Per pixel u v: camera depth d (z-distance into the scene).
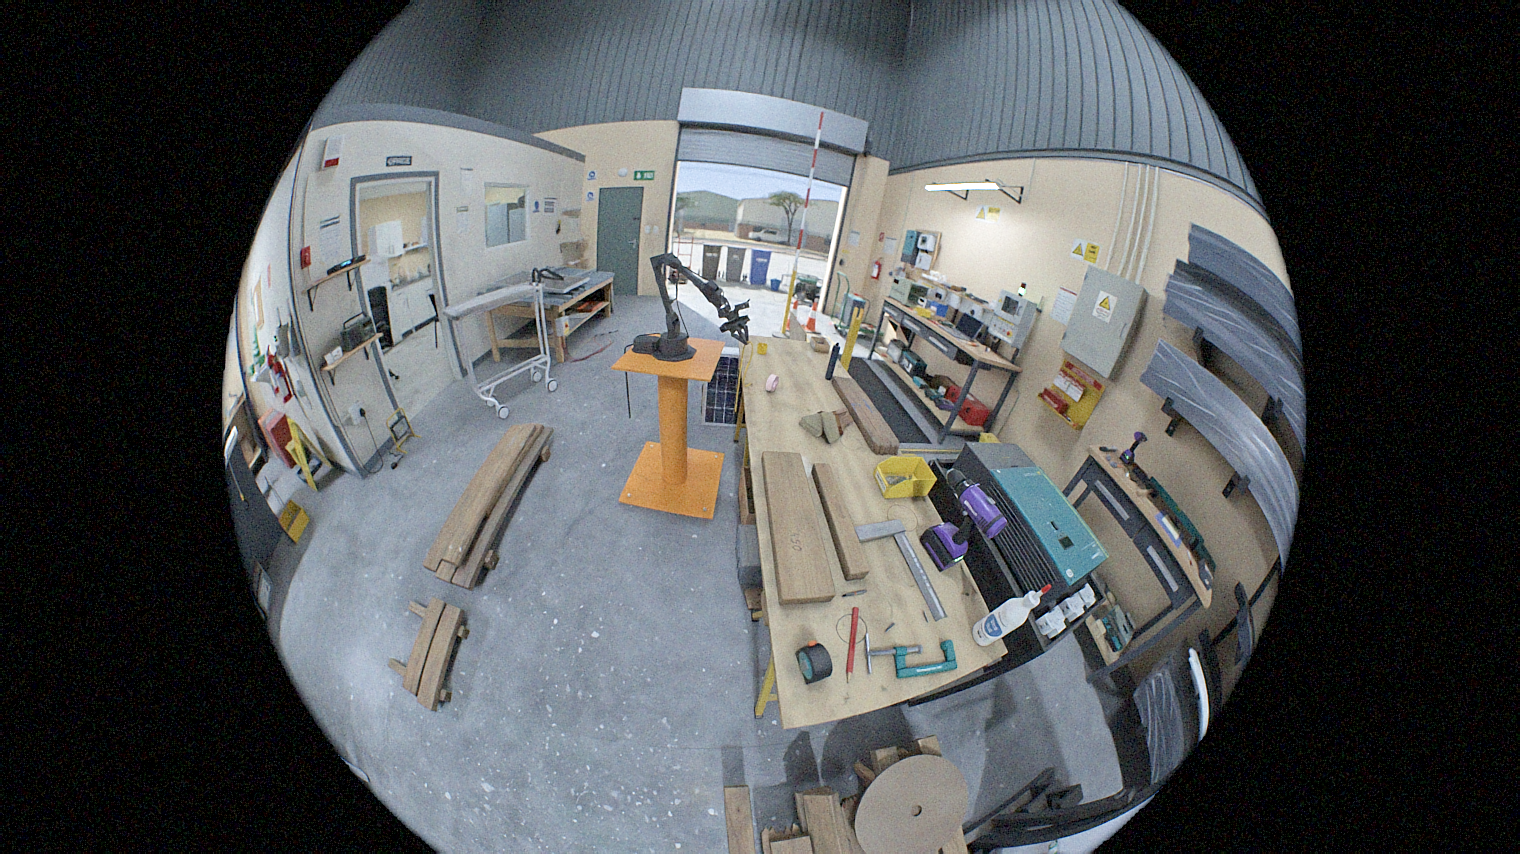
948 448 2.527
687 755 0.633
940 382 3.061
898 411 2.941
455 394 1.988
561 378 2.503
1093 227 1.208
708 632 1.081
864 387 3.263
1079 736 0.424
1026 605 0.393
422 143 0.768
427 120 0.666
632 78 2.876
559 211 3.457
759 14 2.309
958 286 3.018
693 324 4.129
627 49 2.466
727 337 3.865
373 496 0.916
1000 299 2.128
